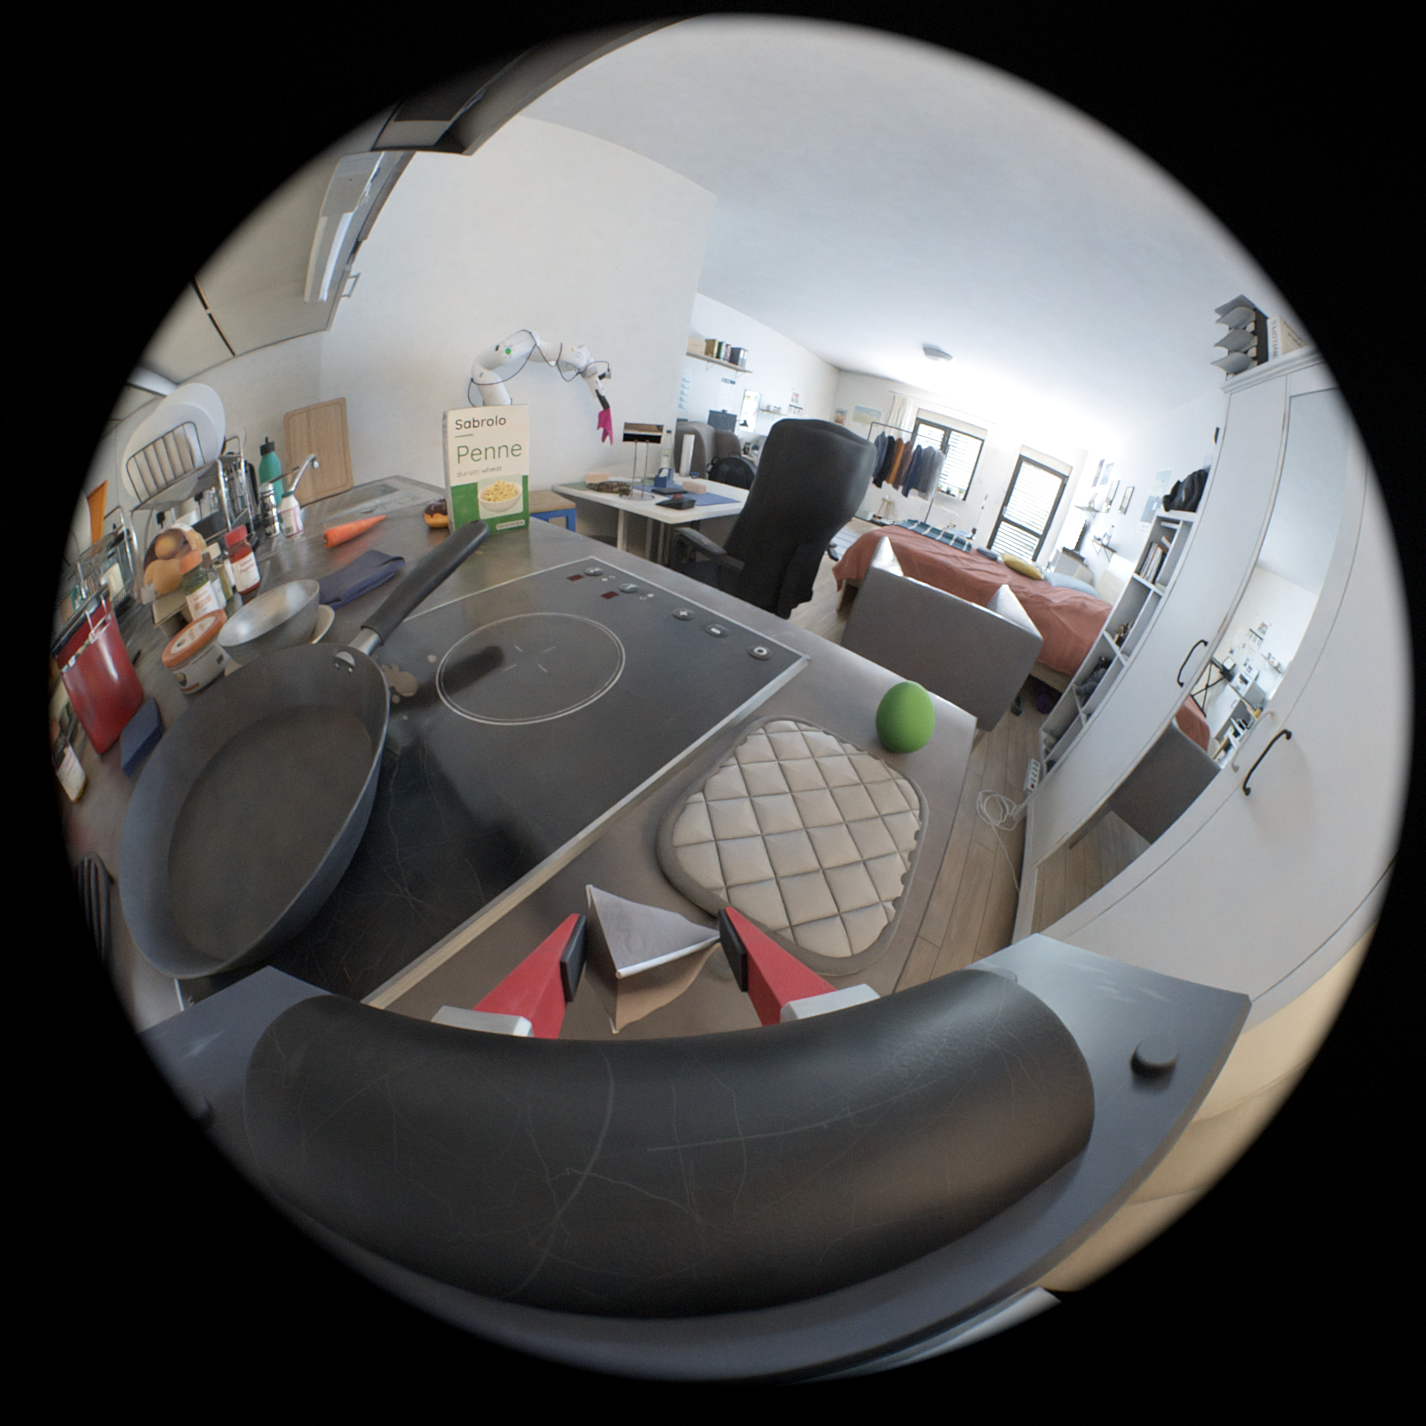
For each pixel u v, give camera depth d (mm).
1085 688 1486
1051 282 923
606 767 211
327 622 248
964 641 1242
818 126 397
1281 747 220
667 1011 125
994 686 1266
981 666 1254
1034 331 1604
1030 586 2358
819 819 199
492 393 944
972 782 1570
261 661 159
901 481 4721
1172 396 1112
